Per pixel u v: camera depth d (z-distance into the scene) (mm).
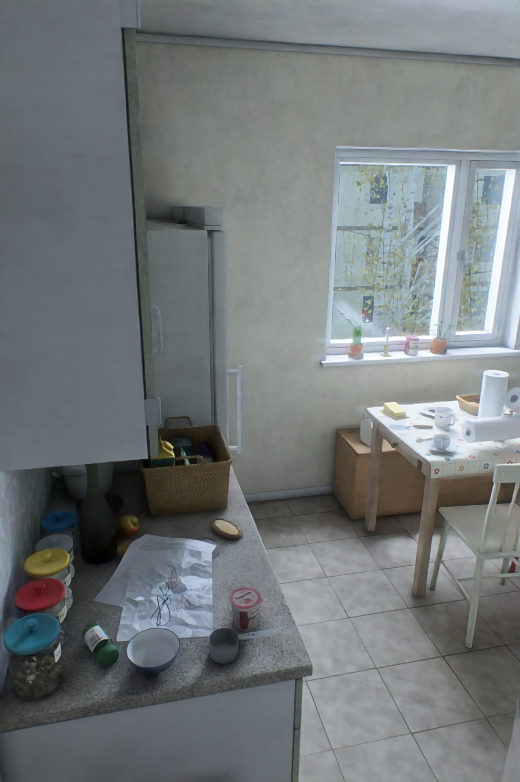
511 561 2856
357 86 2883
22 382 835
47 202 765
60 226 778
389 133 2995
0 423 847
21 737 1042
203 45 2671
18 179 748
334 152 2964
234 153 2856
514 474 2099
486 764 1889
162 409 1928
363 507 3332
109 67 730
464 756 1916
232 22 2431
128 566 1434
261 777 1217
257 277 3088
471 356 3502
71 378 849
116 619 1268
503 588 2756
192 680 1107
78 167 759
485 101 3053
